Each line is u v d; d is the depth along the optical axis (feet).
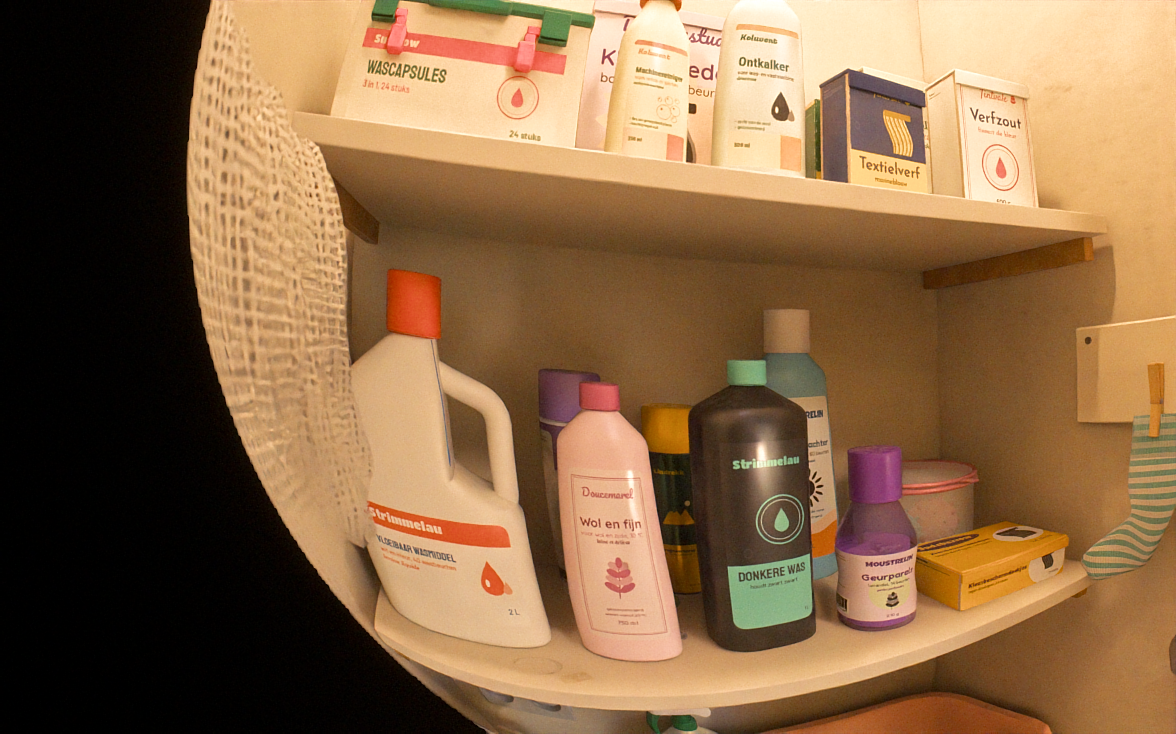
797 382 1.973
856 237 1.792
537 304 1.869
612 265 2.046
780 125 1.614
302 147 0.562
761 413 1.403
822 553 1.825
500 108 1.192
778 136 1.604
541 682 0.745
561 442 1.182
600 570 1.082
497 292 1.801
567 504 1.131
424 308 1.119
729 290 2.251
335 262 0.605
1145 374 1.642
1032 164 2.055
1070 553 1.795
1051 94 2.259
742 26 1.654
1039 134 2.296
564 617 1.187
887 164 1.736
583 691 0.777
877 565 1.399
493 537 0.988
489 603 0.894
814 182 1.397
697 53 1.979
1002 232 1.791
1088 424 1.889
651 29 1.486
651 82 1.450
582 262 1.991
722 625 1.198
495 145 1.046
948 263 2.447
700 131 1.922
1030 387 2.159
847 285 2.511
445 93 1.120
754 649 1.185
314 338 0.514
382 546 0.770
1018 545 1.653
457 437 1.576
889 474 1.519
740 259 2.201
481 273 1.785
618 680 0.890
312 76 0.968
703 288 2.201
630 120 1.400
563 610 1.236
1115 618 1.509
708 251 2.013
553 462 1.485
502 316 1.790
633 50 1.452
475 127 1.151
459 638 0.776
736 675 1.036
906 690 2.095
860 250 2.037
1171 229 1.735
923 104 1.864
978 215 1.628
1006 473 2.173
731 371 1.471
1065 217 1.818
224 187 0.228
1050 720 1.488
